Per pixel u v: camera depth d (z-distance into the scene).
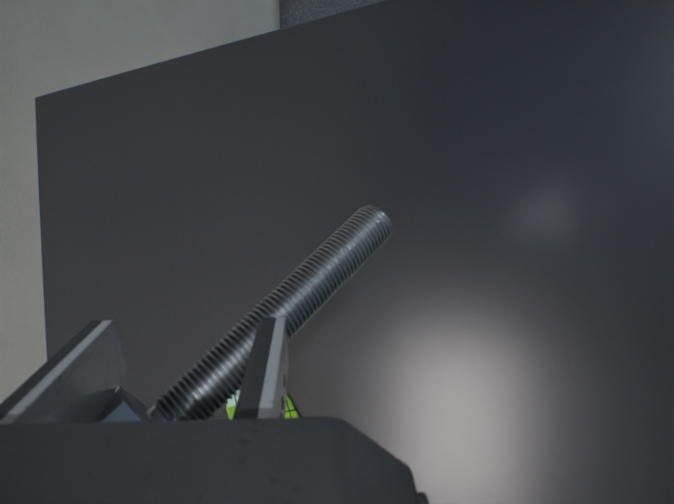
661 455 0.258
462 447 0.310
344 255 0.168
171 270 0.426
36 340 0.640
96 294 0.477
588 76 0.266
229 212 0.391
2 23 0.595
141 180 0.439
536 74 0.279
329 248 0.169
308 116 0.352
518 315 0.290
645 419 0.261
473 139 0.298
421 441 0.323
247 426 0.076
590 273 0.270
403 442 0.329
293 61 0.356
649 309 0.258
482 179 0.296
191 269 0.414
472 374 0.305
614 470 0.269
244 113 0.380
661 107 0.251
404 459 0.329
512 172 0.288
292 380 0.370
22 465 0.068
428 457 0.321
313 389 0.361
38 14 0.639
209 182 0.400
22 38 0.619
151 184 0.433
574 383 0.277
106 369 0.133
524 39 0.281
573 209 0.273
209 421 0.077
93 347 0.125
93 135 0.468
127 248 0.452
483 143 0.295
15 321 0.614
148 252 0.439
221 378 0.142
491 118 0.292
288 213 0.365
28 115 0.628
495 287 0.295
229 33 1.043
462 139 0.301
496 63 0.289
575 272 0.274
